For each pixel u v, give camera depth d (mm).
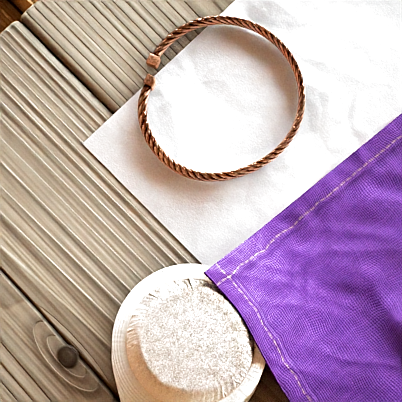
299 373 348
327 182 368
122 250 363
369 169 369
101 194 368
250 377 343
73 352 355
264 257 359
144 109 370
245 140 372
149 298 344
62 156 371
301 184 369
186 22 383
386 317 357
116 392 352
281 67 379
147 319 338
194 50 380
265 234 363
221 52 380
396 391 351
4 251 363
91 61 379
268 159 366
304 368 349
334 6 384
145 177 369
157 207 367
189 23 377
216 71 378
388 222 364
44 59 380
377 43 381
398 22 383
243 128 373
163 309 339
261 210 367
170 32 377
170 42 377
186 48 380
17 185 369
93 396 352
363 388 351
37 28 383
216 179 365
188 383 334
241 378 341
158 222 366
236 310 342
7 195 368
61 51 380
